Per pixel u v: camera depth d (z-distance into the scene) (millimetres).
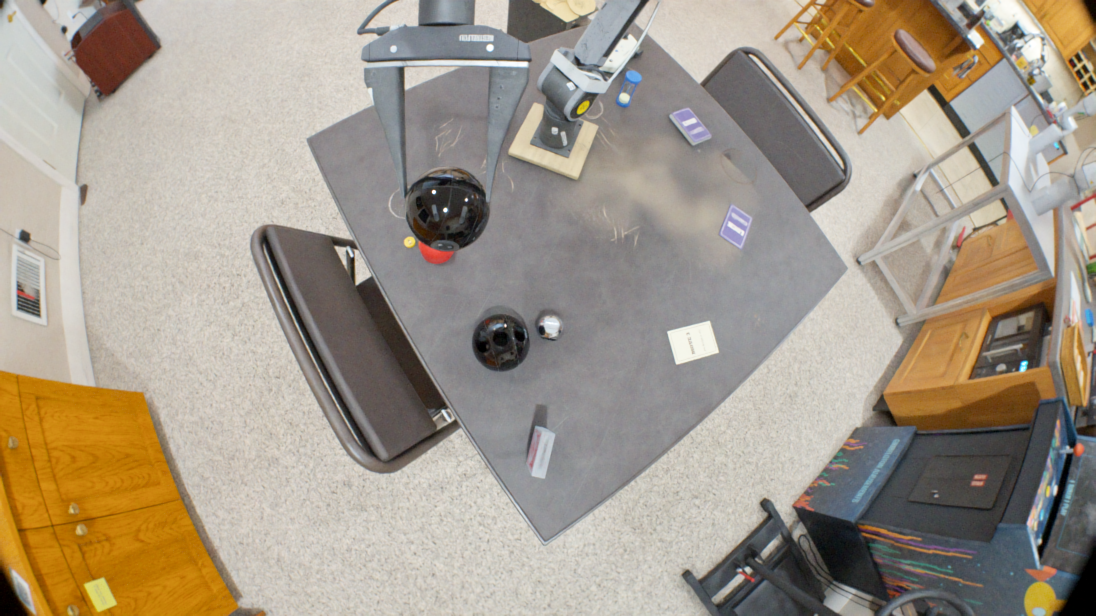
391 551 1048
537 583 1073
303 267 562
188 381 1095
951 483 733
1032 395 657
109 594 421
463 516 1115
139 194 1262
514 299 615
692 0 2088
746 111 868
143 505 726
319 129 1461
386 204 636
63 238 1038
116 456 721
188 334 1143
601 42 496
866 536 901
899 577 787
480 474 1163
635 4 450
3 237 644
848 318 1517
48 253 924
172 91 1442
